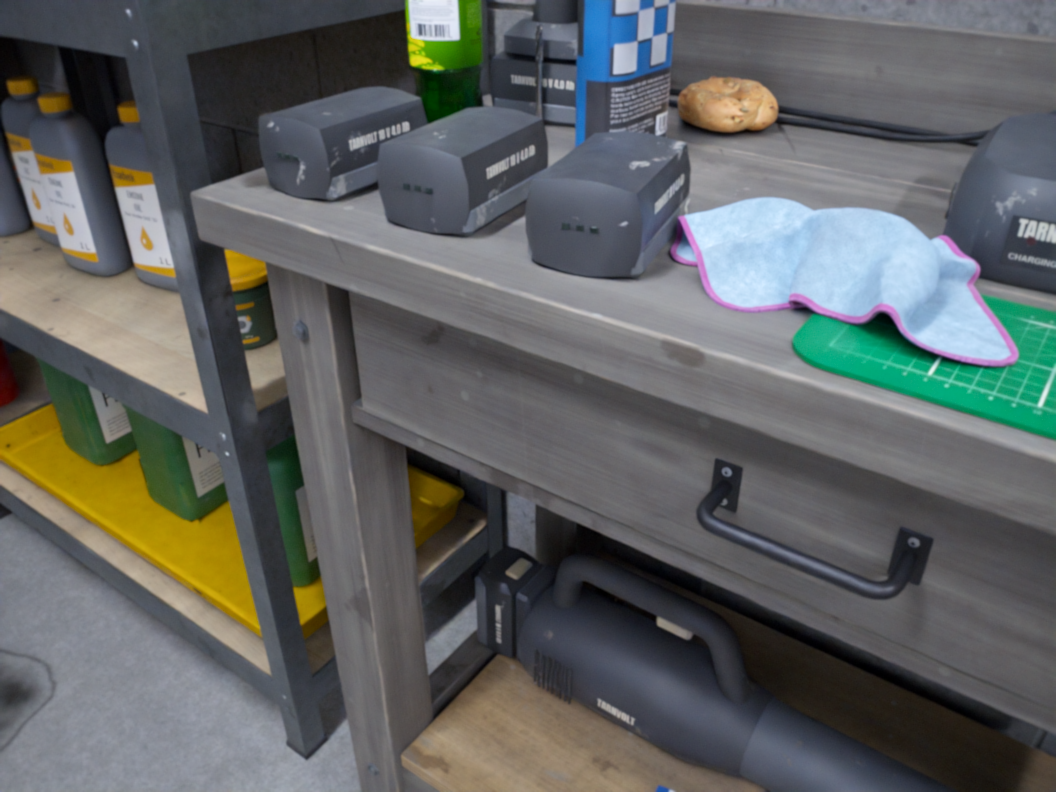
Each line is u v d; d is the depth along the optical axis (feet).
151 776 3.919
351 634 2.986
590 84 2.270
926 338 1.496
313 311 2.298
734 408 1.531
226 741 4.075
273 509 3.318
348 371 2.395
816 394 1.424
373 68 3.964
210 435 3.155
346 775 3.923
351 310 2.234
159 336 3.615
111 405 5.037
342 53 4.035
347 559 2.772
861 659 3.806
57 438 5.408
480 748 3.279
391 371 2.247
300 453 2.655
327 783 3.890
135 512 4.801
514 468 2.130
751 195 2.162
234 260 3.472
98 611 4.775
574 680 3.250
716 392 1.539
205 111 4.830
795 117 2.775
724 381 1.519
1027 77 2.389
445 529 4.679
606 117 2.300
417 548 4.556
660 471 1.855
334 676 3.986
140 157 3.630
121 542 4.575
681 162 1.885
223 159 4.927
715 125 2.552
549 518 4.003
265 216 2.084
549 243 1.759
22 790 3.856
